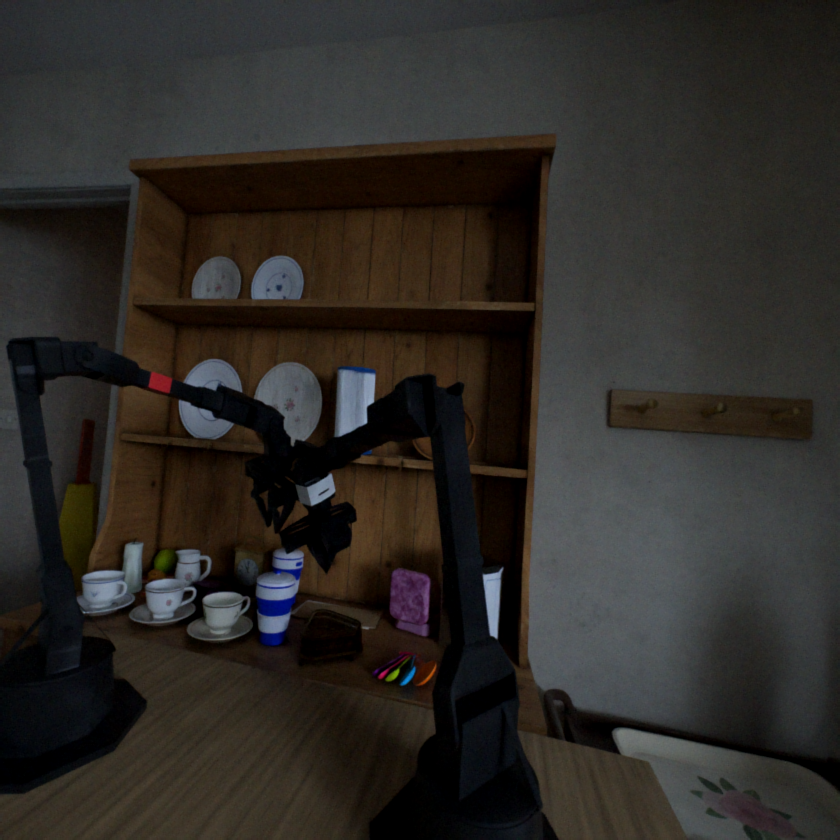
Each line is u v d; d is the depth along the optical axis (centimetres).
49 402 217.9
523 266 116.2
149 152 147.1
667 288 112.1
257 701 63.5
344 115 133.5
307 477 72.9
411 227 123.1
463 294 118.9
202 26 134.5
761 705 102.1
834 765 90.9
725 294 109.3
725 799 81.7
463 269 119.4
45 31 141.7
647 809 49.6
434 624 103.1
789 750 100.5
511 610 112.0
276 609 88.0
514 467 109.0
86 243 233.2
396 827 43.0
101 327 244.9
